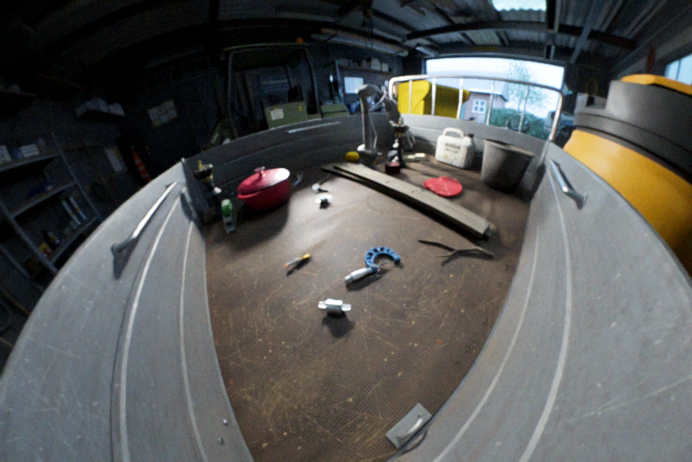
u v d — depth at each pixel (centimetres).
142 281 18.6
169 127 227.9
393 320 32.0
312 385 24.2
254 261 49.6
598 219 7.3
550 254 18.0
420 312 32.2
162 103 192.2
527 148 59.5
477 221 45.2
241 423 18.4
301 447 16.0
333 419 19.5
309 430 18.3
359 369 25.7
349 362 26.9
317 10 149.3
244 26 185.6
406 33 281.7
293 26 233.5
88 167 89.5
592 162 22.3
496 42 179.9
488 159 65.8
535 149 55.7
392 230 53.3
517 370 10.5
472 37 200.4
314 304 37.1
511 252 38.8
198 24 122.0
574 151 30.9
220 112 278.6
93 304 8.1
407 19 207.1
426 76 84.4
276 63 197.4
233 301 39.0
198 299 35.6
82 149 75.6
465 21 148.3
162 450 5.5
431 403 19.0
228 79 134.4
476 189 70.6
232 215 65.6
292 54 172.7
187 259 39.8
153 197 31.1
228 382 24.0
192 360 20.8
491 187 70.5
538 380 6.7
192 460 7.1
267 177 67.1
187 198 59.7
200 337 27.4
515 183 60.5
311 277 43.0
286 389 23.7
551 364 6.5
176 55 141.4
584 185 11.5
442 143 94.6
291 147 98.7
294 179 99.5
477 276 35.7
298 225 61.2
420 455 10.9
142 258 20.7
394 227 54.3
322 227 58.5
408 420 17.7
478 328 26.5
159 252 27.1
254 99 301.1
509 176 59.6
